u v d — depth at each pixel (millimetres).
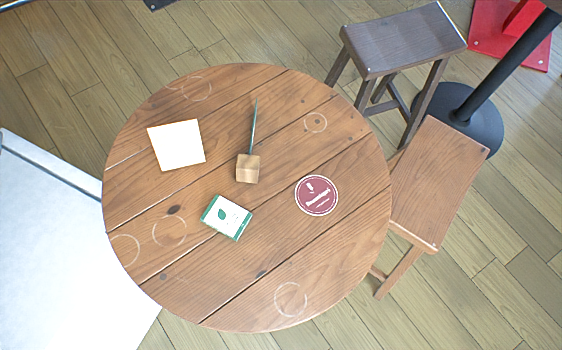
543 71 2507
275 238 909
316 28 2526
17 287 1016
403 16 1607
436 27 1589
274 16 2540
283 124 1026
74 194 1118
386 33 1567
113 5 2482
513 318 1920
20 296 1008
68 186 1126
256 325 836
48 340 975
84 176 1141
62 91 2224
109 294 1170
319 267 891
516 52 1775
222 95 1047
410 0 2672
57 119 2156
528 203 2158
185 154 930
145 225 900
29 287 1018
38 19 2401
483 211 2122
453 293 1945
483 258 2023
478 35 2576
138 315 1535
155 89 2272
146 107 1017
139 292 1415
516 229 2096
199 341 1785
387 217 948
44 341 973
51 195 1113
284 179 967
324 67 2415
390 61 1513
